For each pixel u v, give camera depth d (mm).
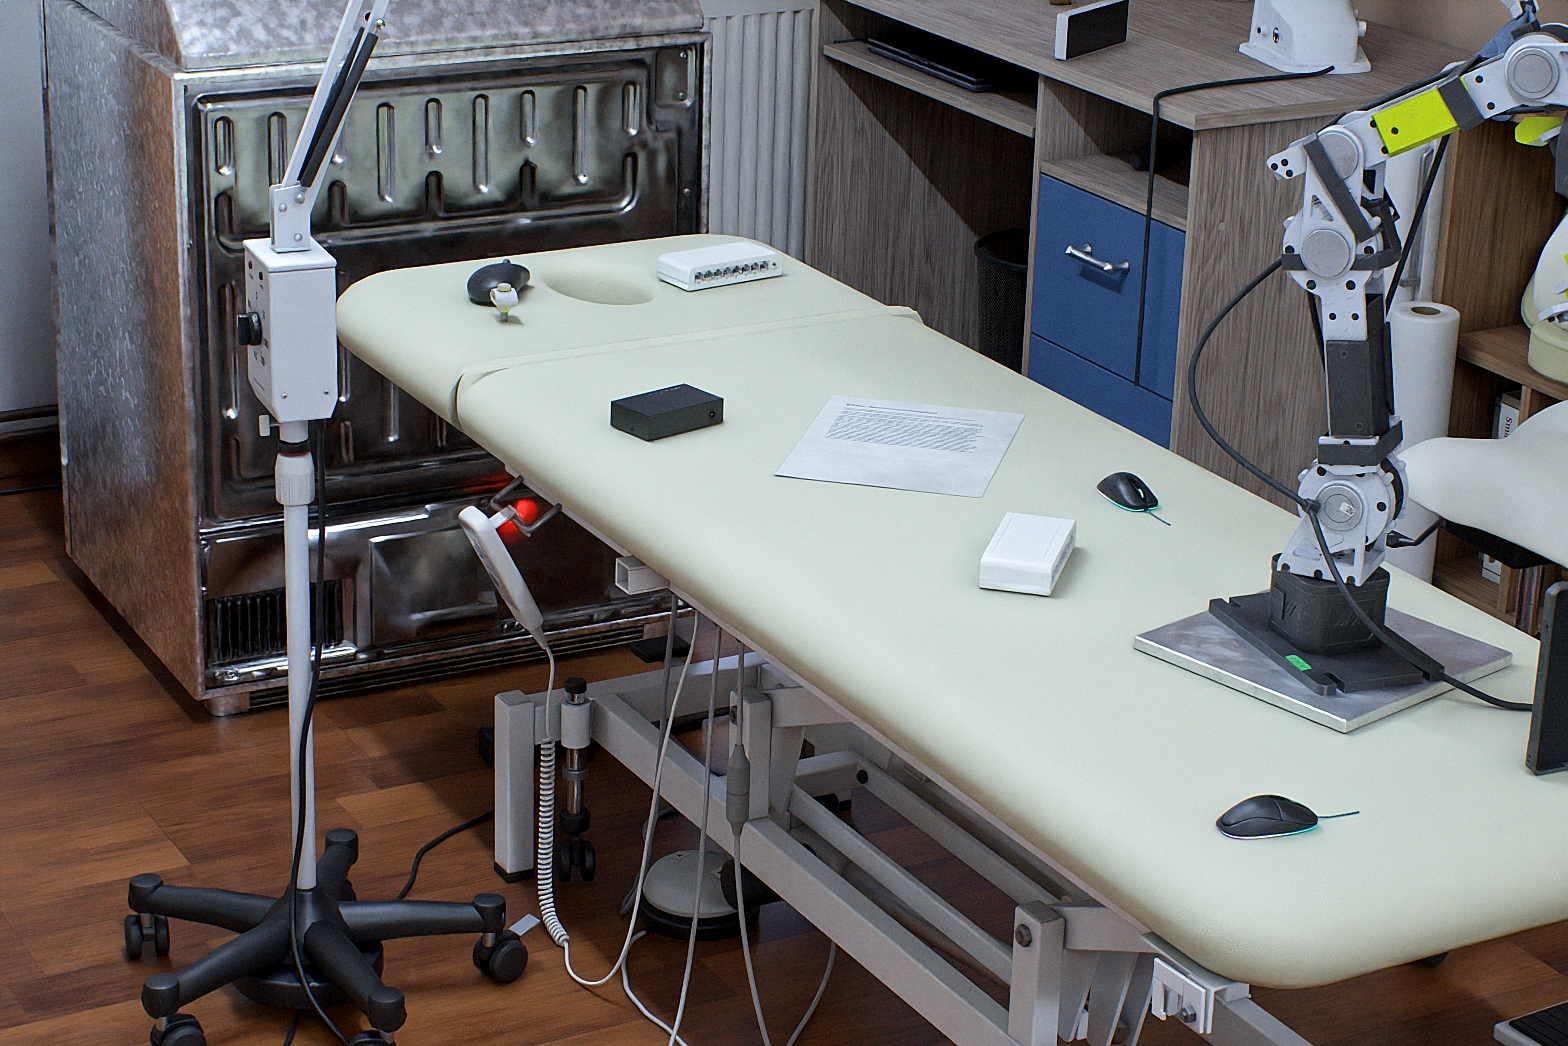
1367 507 2819
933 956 3284
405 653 4413
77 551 4707
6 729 4270
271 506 4249
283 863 3930
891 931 3332
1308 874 2513
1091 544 3173
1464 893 2542
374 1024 3422
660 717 3569
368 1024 3570
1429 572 4644
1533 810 2633
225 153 4068
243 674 4306
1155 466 3396
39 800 4073
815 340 3775
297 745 3501
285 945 3540
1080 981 3123
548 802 3743
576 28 4226
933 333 3826
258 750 4233
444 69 4181
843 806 4116
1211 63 4792
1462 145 4514
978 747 2768
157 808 4062
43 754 4201
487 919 3624
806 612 3020
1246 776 2676
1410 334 4507
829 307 3903
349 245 4181
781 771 3606
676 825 4062
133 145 4171
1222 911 2494
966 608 3006
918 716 2840
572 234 4330
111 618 4638
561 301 3891
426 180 4214
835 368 3678
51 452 5193
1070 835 2642
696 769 3687
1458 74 2669
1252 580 3096
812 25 5642
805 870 3457
